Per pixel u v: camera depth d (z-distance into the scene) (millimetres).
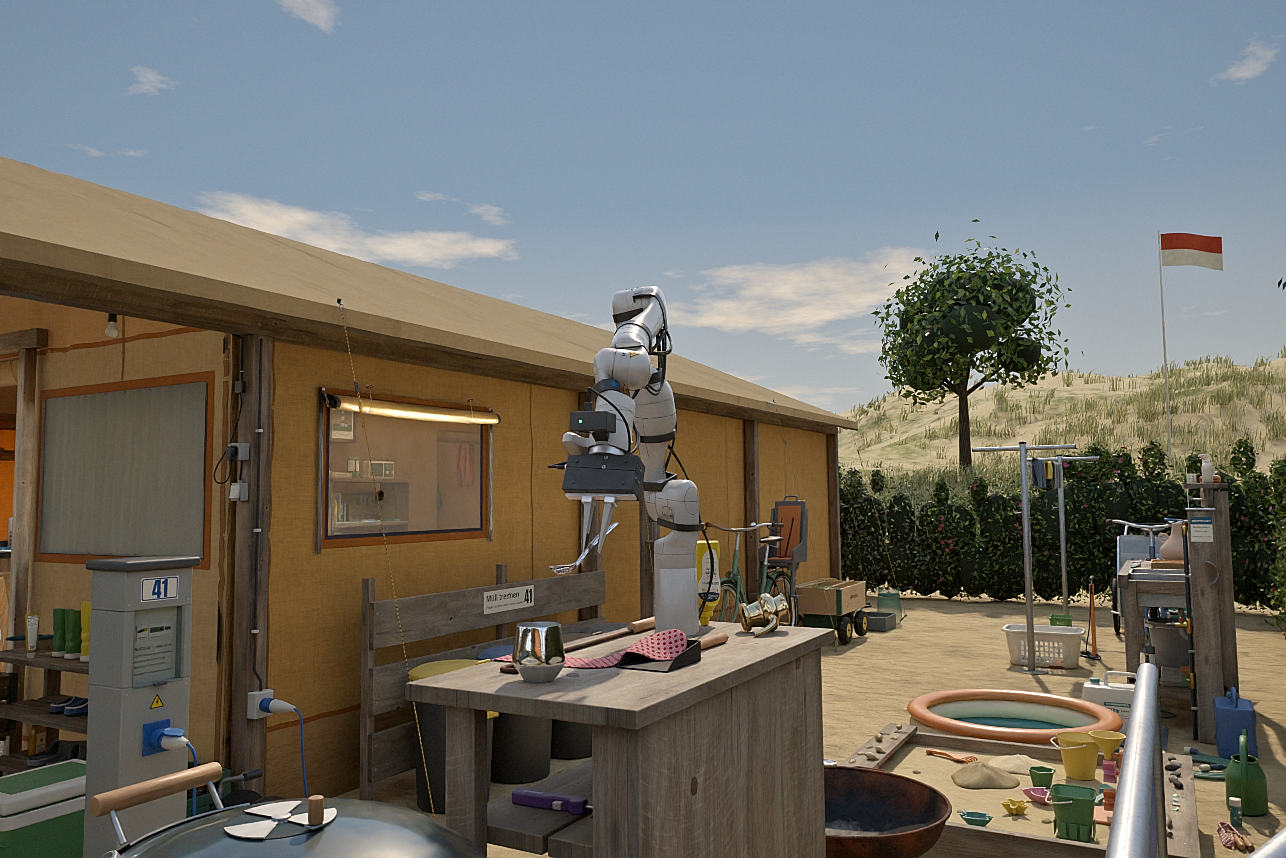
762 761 1712
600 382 1638
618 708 1304
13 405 8132
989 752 4150
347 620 4266
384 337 4183
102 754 2741
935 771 3884
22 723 4343
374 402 4378
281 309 3699
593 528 5927
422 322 4596
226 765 3714
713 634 1988
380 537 4479
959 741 4215
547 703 1361
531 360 5149
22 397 4413
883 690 6315
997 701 5110
